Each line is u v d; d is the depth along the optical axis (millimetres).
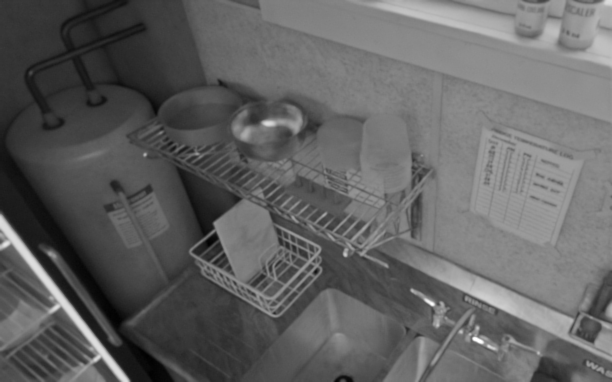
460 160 1170
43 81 1645
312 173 1528
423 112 1144
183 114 1402
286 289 1684
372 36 1079
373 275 1599
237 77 1444
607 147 950
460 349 1500
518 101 994
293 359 1662
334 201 1123
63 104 1553
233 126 1231
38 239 1160
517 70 943
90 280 2074
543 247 1193
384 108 1203
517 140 1048
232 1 1265
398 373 1528
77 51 1431
